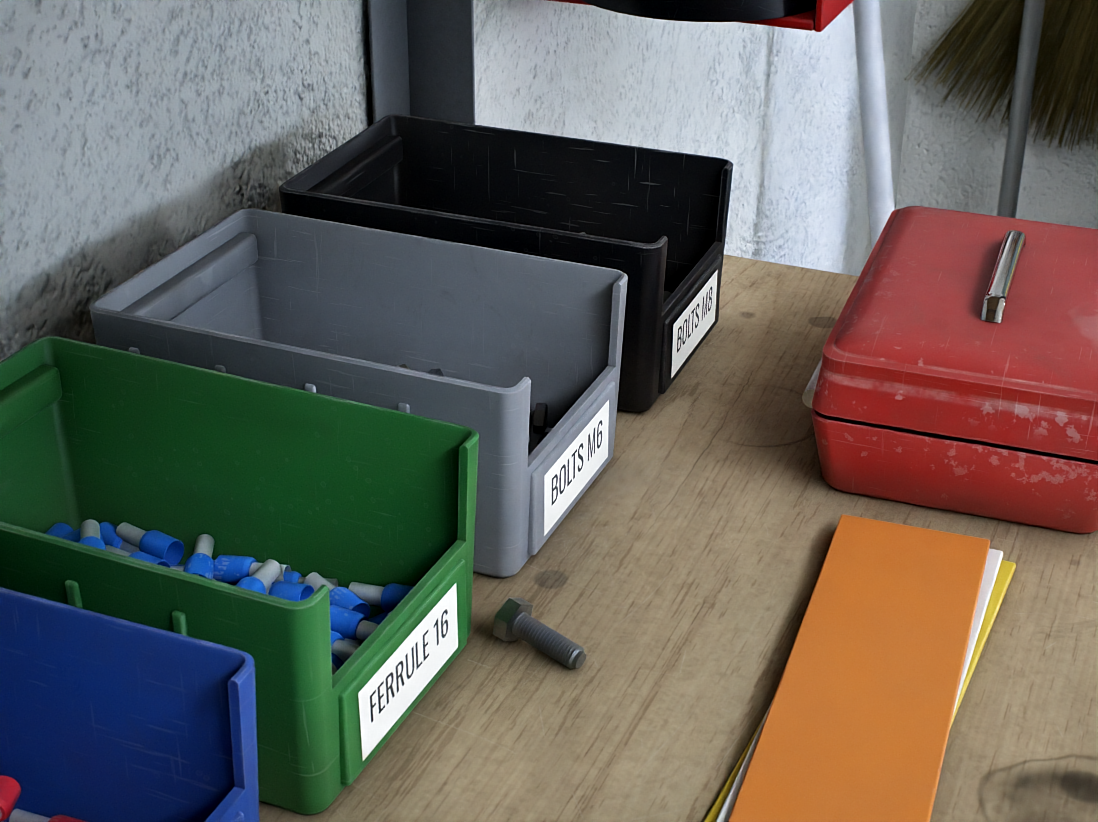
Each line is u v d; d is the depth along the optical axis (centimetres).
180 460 57.2
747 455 65.8
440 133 77.6
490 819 47.7
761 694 52.7
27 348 56.8
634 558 59.4
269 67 74.9
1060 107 204.9
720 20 91.1
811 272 81.3
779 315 77.0
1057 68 202.0
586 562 59.2
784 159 163.3
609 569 58.8
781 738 49.5
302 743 46.1
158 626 46.2
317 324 68.7
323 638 44.9
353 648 51.3
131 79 65.8
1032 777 49.3
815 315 77.1
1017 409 58.8
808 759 48.7
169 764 44.3
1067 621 56.2
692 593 57.6
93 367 57.2
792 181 167.9
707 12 90.9
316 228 66.9
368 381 56.1
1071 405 58.1
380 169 76.5
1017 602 57.1
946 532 59.4
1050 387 58.4
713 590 57.7
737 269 81.6
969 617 54.9
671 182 74.4
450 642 52.6
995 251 67.6
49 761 46.1
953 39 204.7
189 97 69.7
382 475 54.0
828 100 175.8
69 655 44.1
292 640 44.3
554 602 57.1
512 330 65.2
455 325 66.2
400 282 66.3
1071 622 56.1
